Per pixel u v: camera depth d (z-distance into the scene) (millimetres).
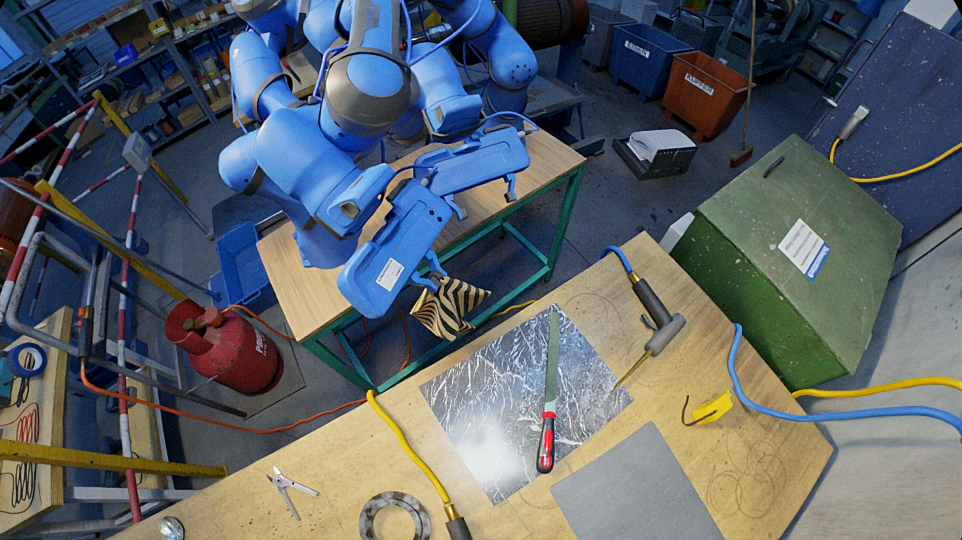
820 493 450
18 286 456
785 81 3290
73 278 1756
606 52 2697
